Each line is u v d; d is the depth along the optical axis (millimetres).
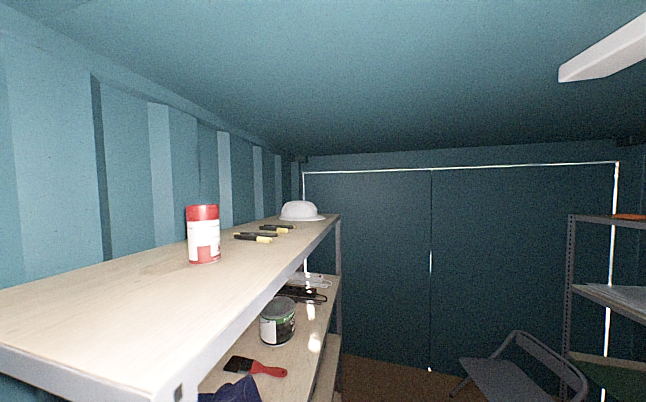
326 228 813
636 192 1156
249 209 1067
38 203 353
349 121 855
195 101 654
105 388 155
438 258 1535
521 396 1095
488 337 1477
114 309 251
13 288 310
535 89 598
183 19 345
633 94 636
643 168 1127
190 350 184
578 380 993
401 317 1631
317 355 678
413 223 1568
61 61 381
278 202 1400
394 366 1645
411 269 1591
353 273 1715
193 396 173
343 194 1700
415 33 381
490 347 1477
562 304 1352
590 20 355
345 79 535
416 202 1554
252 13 335
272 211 1337
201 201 751
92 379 159
